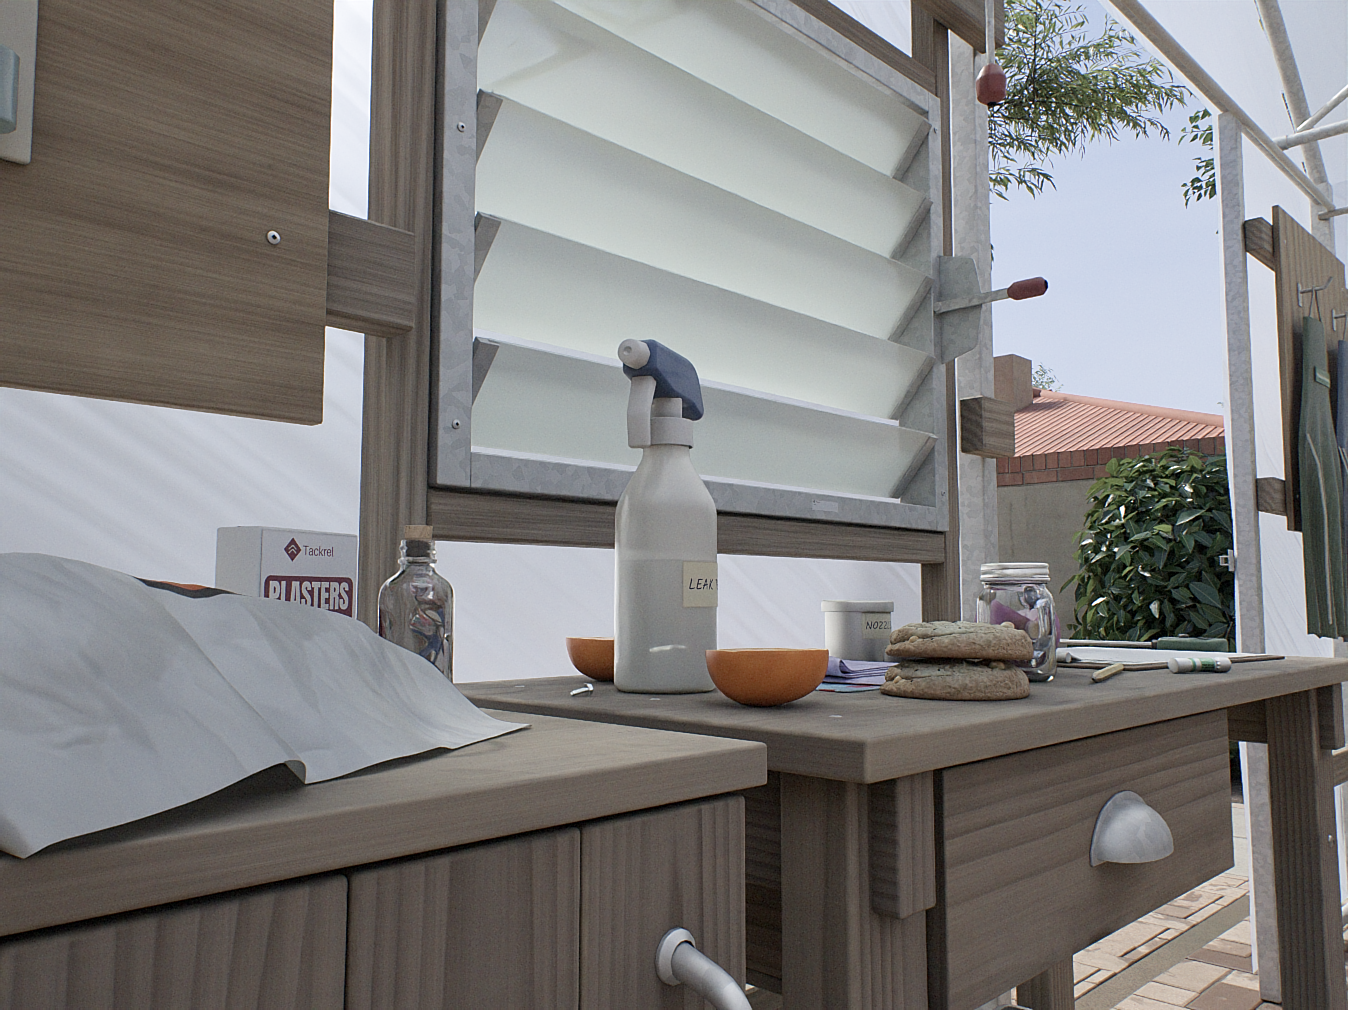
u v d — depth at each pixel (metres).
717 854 0.435
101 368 0.623
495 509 0.887
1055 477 6.854
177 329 0.656
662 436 0.713
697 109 1.110
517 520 0.903
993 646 0.647
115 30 0.641
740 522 1.113
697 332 1.112
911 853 0.515
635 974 0.399
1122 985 2.403
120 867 0.270
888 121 1.378
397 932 0.329
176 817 0.300
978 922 0.571
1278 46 2.846
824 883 0.516
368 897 0.323
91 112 0.628
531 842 0.368
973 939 0.567
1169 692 0.737
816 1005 0.514
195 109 0.673
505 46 0.950
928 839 0.526
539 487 0.912
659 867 0.411
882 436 1.312
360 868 0.326
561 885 0.376
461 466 0.856
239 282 0.686
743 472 1.191
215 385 0.670
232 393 0.678
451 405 0.853
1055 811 0.645
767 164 1.211
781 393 1.256
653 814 0.411
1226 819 0.862
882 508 1.294
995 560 1.508
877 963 0.515
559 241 0.942
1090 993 2.353
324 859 0.309
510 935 0.359
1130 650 1.199
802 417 1.192
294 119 0.720
